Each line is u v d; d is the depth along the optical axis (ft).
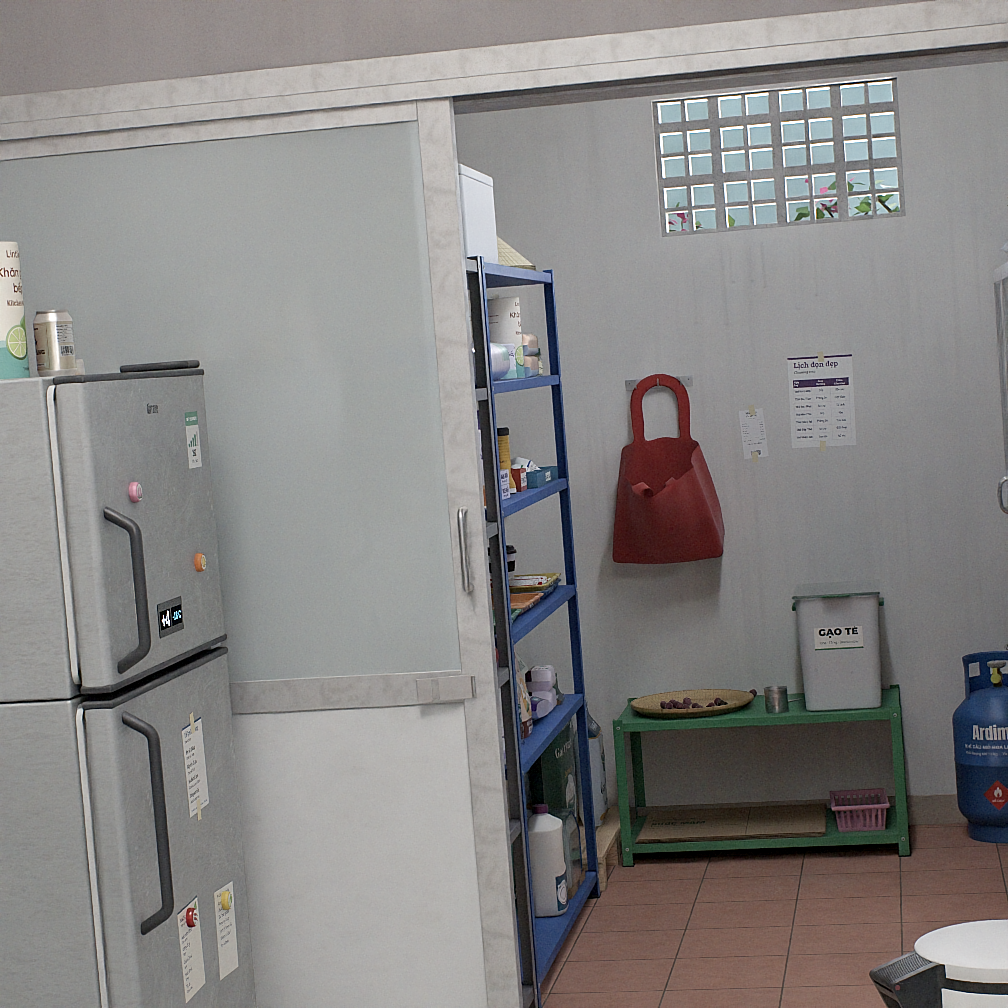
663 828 23.941
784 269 24.257
